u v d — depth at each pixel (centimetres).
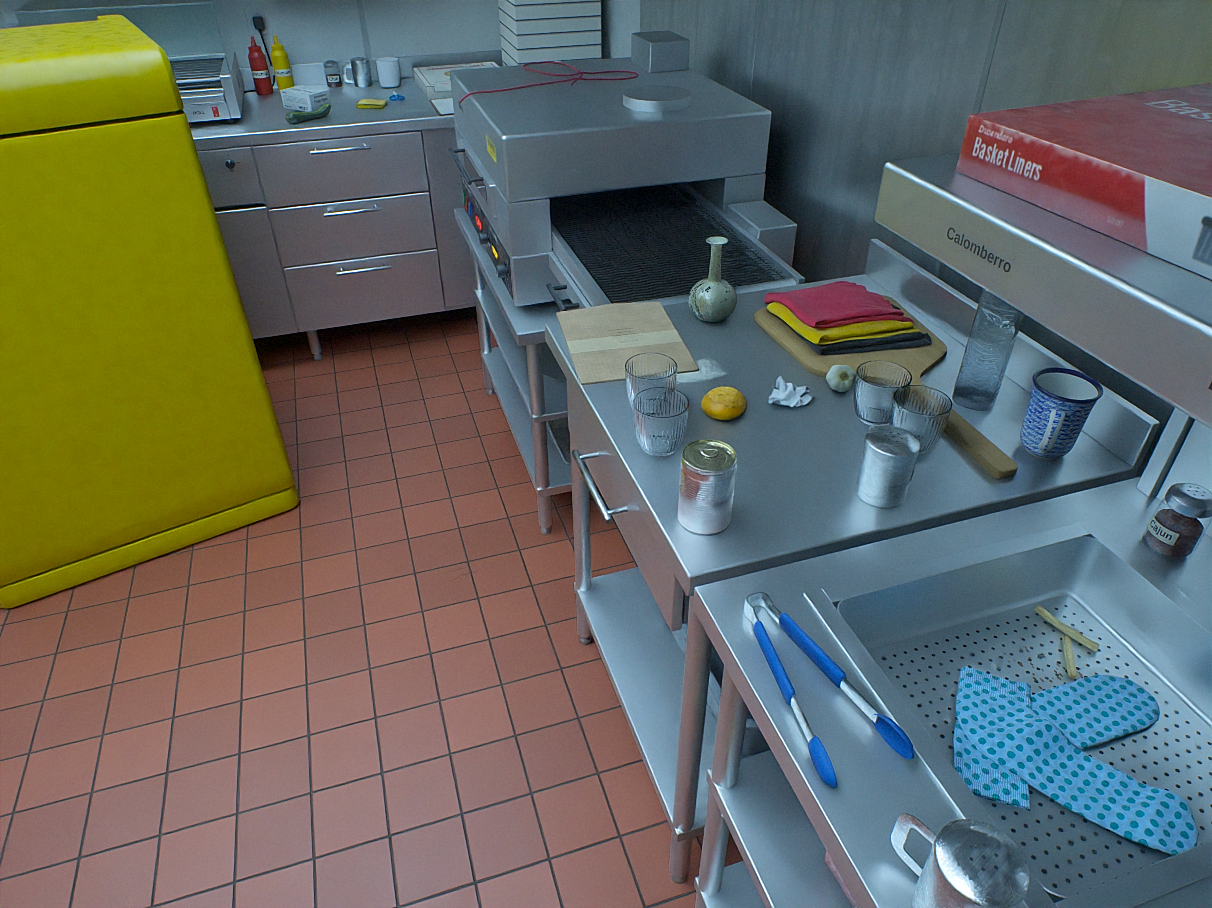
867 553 109.6
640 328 160.1
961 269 70.6
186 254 203.6
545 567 235.4
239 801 178.1
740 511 116.7
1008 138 68.6
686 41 231.3
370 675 205.0
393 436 288.0
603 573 233.3
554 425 259.8
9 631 217.1
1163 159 61.4
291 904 160.7
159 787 180.8
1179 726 98.8
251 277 299.1
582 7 307.6
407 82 329.8
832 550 112.6
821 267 205.3
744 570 109.1
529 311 211.0
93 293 196.5
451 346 339.6
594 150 191.5
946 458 126.5
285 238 295.1
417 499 260.1
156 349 210.5
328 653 210.6
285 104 297.3
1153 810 88.6
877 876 75.3
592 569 234.6
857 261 190.1
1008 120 70.3
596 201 227.7
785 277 179.9
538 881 164.0
